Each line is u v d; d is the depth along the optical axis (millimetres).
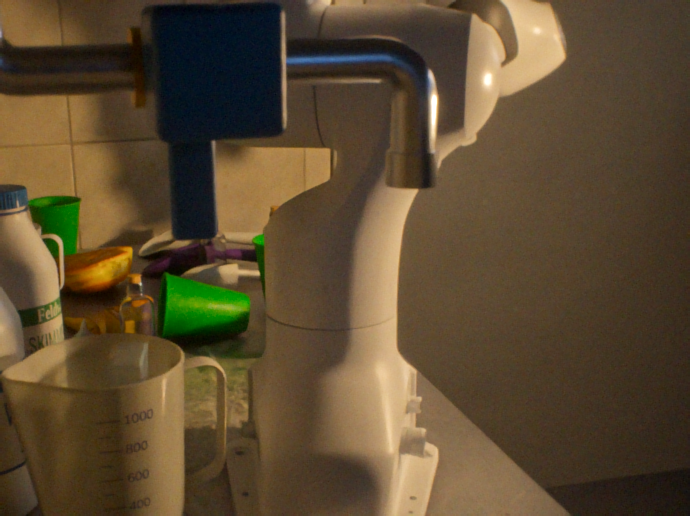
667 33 1789
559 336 1943
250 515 734
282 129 387
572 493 2074
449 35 670
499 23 1074
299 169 1710
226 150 1670
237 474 798
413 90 447
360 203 713
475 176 1792
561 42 1120
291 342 762
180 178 473
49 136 1596
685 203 1912
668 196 1898
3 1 1516
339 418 726
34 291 855
